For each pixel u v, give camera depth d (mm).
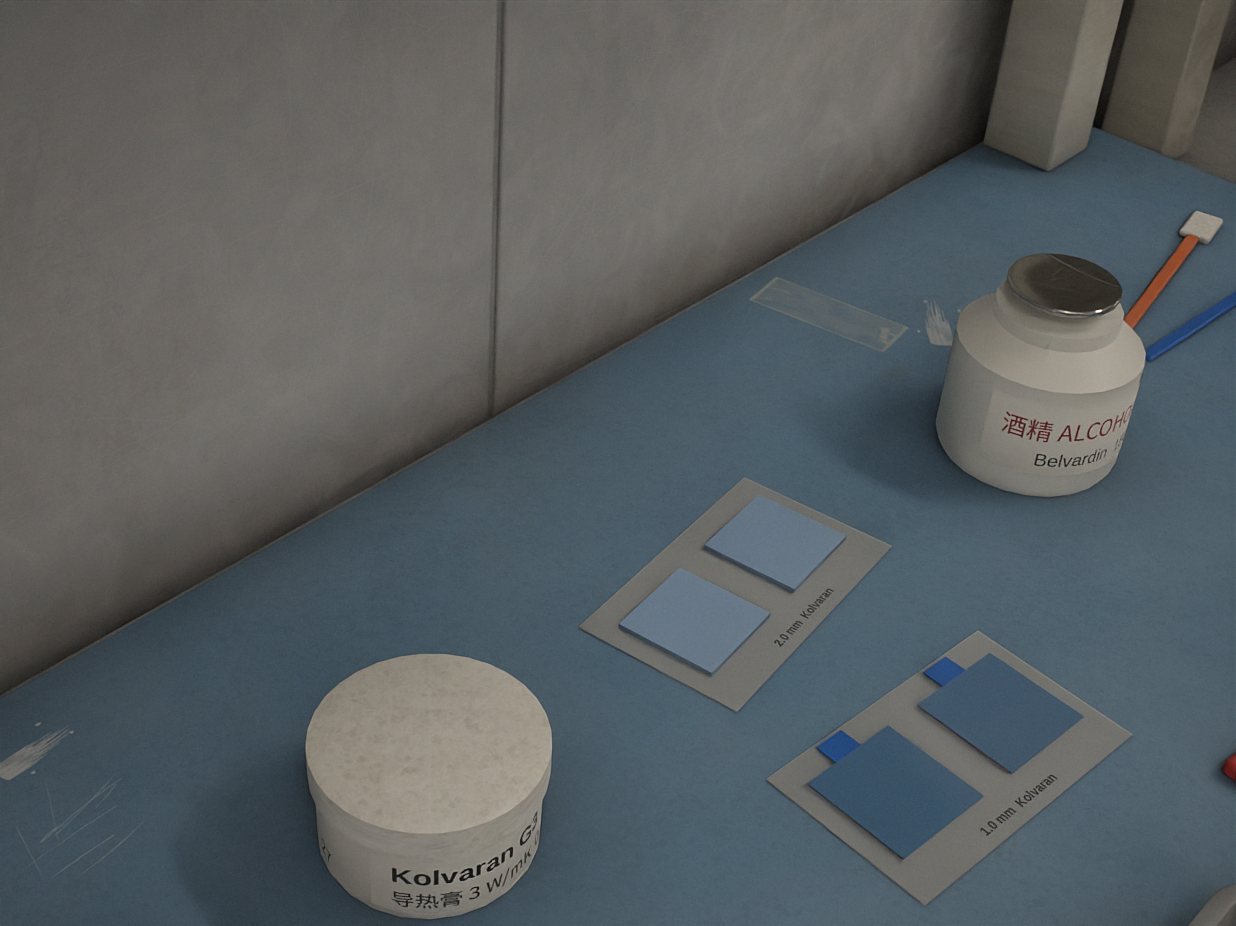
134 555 598
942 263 814
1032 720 578
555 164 675
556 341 729
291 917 500
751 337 754
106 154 513
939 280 802
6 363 520
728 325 761
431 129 613
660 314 781
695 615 608
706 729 569
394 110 595
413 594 611
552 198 683
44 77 485
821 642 605
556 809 538
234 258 570
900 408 719
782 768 557
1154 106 992
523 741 504
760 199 801
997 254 824
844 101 817
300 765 546
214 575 616
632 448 686
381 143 597
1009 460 669
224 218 559
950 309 783
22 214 500
